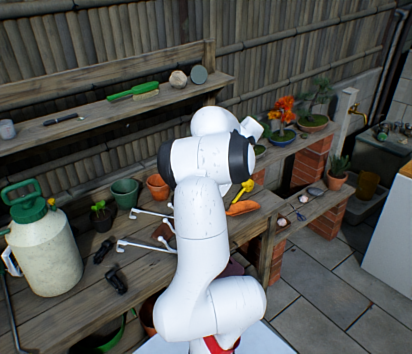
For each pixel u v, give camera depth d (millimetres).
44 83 1145
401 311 1994
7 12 1165
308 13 2097
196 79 1411
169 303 693
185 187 636
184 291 678
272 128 2378
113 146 1659
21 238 1004
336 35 2374
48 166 1507
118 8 1399
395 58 2754
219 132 729
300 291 2120
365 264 2210
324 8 2167
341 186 2286
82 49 1380
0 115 1311
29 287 1188
